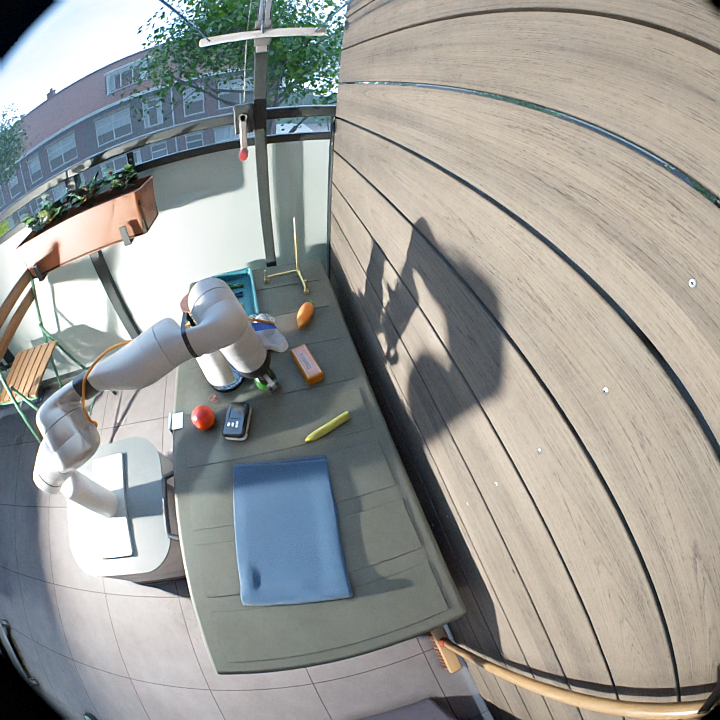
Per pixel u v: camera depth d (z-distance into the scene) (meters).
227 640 0.329
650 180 0.132
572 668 0.214
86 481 0.496
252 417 0.652
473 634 0.542
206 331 0.348
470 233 0.362
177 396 0.654
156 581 0.668
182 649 0.532
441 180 0.387
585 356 0.238
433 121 0.357
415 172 0.447
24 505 0.586
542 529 0.315
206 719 0.327
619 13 0.059
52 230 0.471
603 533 0.220
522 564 0.356
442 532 0.641
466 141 0.311
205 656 0.544
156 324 0.333
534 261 0.274
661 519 0.156
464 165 0.331
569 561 0.265
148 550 0.561
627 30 0.067
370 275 0.779
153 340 0.320
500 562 0.414
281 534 0.492
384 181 0.569
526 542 0.347
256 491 0.540
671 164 0.111
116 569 0.482
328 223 1.131
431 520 0.697
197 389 0.675
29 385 0.606
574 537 0.260
